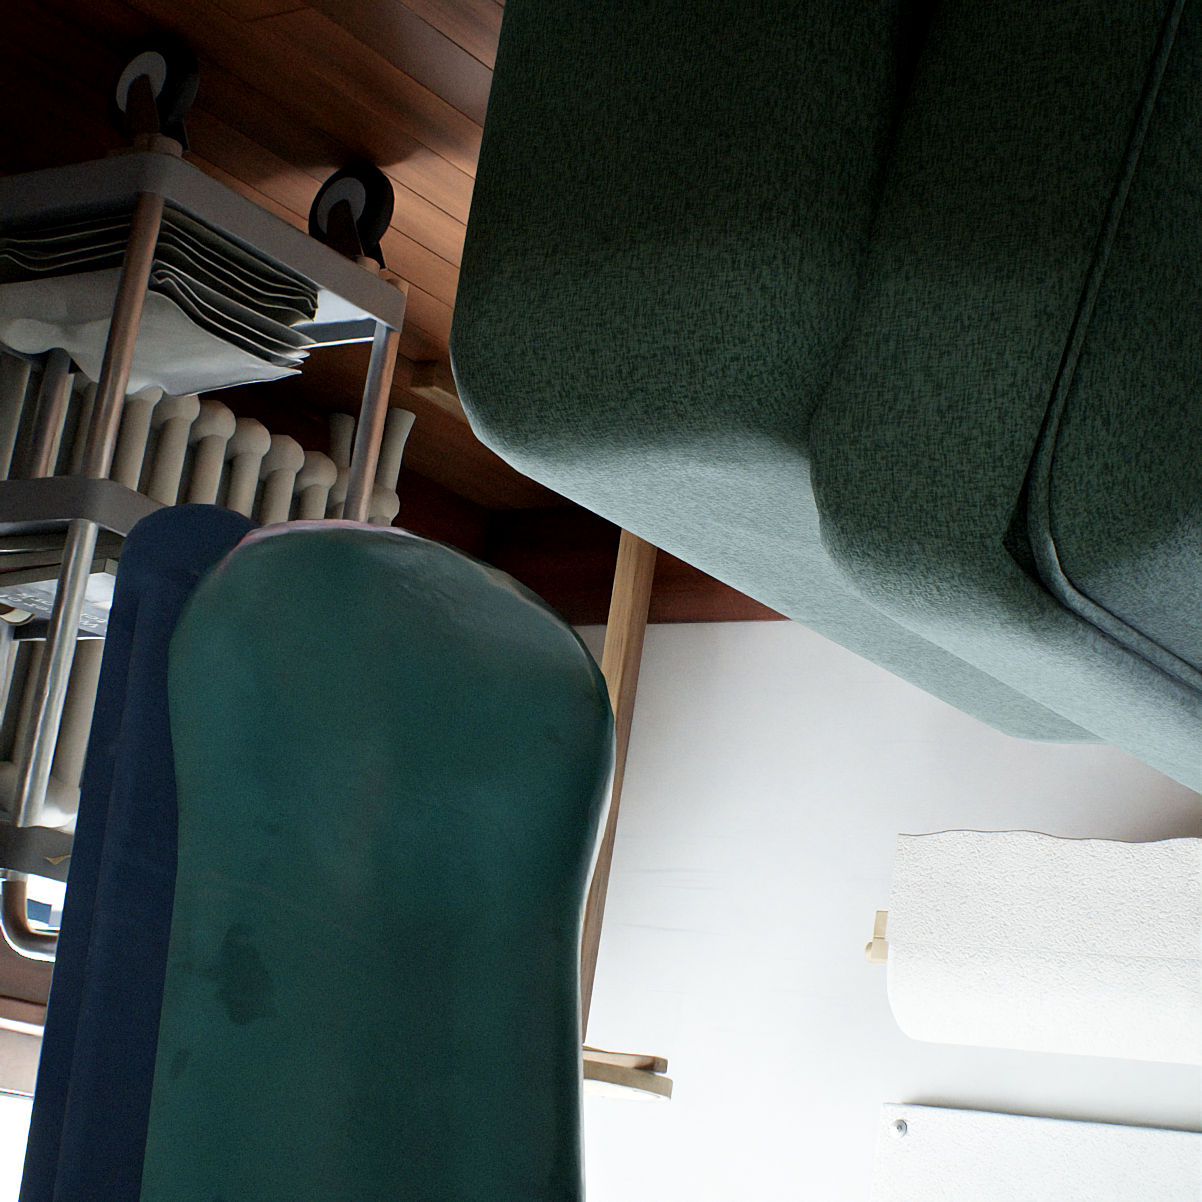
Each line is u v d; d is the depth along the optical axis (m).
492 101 0.820
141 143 2.259
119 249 2.382
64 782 2.802
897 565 0.736
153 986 0.056
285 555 0.065
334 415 3.335
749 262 0.738
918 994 2.830
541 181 0.792
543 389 0.779
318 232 2.519
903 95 0.762
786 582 0.896
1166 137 0.723
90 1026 0.055
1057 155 0.714
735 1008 3.231
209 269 2.397
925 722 3.189
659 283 0.754
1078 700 0.820
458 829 0.060
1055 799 3.056
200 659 0.062
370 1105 0.054
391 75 2.320
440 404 3.122
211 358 2.474
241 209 2.294
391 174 2.543
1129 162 0.717
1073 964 2.715
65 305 2.357
